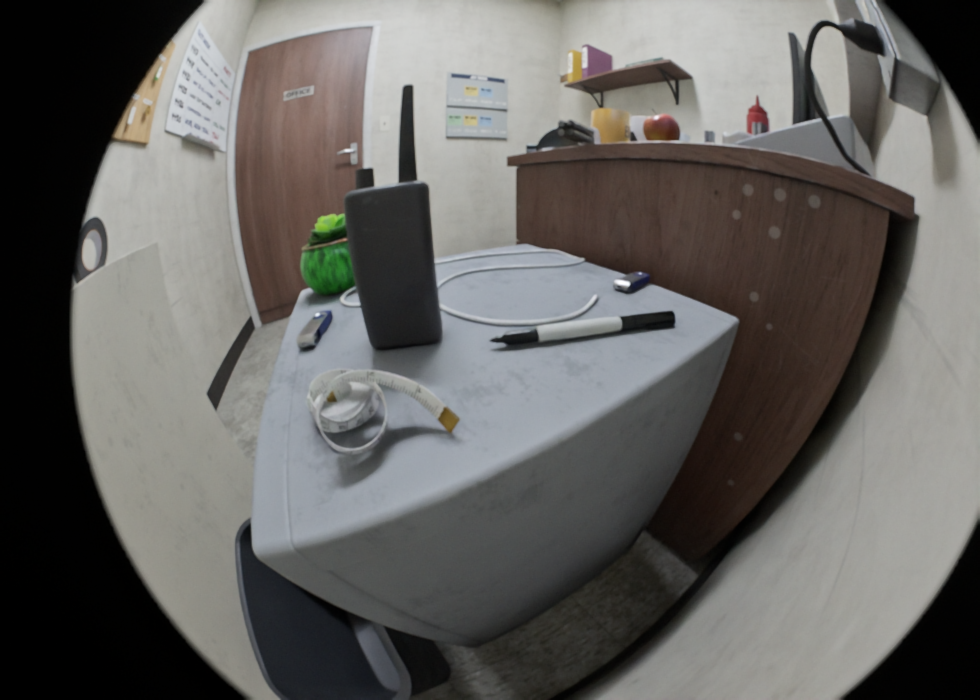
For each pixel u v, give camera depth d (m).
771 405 0.283
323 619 0.221
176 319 0.490
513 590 0.213
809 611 0.053
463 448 0.125
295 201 1.311
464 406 0.151
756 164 0.220
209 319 0.781
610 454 0.181
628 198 0.384
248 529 0.198
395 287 0.178
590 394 0.162
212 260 0.833
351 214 0.149
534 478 0.134
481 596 0.179
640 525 0.416
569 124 0.343
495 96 1.786
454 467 0.115
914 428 0.059
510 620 0.292
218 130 0.614
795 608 0.067
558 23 1.671
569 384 0.170
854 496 0.097
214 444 0.259
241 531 0.185
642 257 0.397
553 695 0.217
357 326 0.231
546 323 0.238
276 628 0.108
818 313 0.217
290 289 1.499
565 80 1.929
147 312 0.128
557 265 0.392
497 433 0.135
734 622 0.120
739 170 0.246
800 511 0.190
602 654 0.296
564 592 0.370
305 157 1.229
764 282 0.264
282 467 0.095
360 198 0.146
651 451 0.237
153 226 0.282
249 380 0.915
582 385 0.169
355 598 0.092
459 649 0.297
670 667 0.122
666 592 0.402
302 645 0.123
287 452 0.105
